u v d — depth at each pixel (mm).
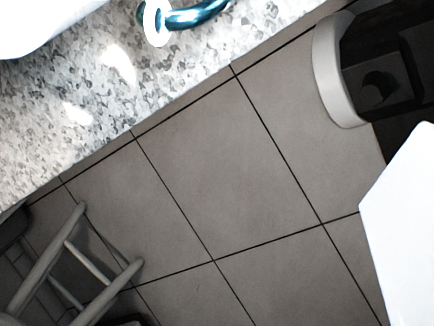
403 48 931
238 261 1659
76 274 2122
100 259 1998
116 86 281
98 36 271
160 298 1936
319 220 1440
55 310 2245
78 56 284
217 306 1807
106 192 1801
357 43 969
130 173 1701
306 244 1500
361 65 958
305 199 1429
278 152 1399
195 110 1462
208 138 1487
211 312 1837
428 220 85
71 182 1864
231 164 1492
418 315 84
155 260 1848
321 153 1340
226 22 233
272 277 1622
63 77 296
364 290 1480
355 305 1521
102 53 275
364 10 1129
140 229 1808
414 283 86
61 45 286
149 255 1850
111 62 275
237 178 1505
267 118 1366
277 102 1331
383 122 1036
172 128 1531
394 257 91
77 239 2007
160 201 1697
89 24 270
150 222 1767
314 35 1048
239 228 1591
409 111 990
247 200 1526
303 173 1393
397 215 92
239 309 1762
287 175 1420
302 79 1270
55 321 2232
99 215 1877
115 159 1704
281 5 218
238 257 1651
